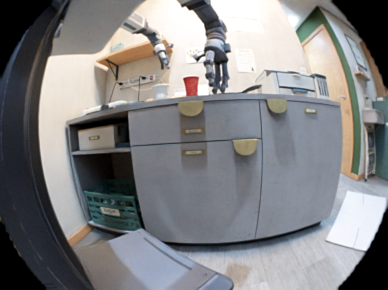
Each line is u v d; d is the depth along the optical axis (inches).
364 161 35.79
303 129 22.95
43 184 8.64
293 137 23.42
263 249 25.90
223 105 24.42
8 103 2.64
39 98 8.40
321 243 19.53
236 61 40.92
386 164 19.71
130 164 47.94
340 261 10.28
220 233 27.12
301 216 24.68
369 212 15.15
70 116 31.24
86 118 27.80
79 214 31.12
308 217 24.47
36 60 4.40
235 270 21.59
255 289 15.29
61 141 28.18
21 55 2.38
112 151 28.75
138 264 14.26
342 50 31.37
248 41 39.37
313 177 23.55
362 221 15.04
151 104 25.73
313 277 11.60
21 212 3.27
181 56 42.78
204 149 25.59
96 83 41.26
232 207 26.20
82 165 34.41
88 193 31.23
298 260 18.40
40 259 3.05
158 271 13.38
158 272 13.20
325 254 15.49
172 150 26.28
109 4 8.52
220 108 24.54
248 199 25.69
